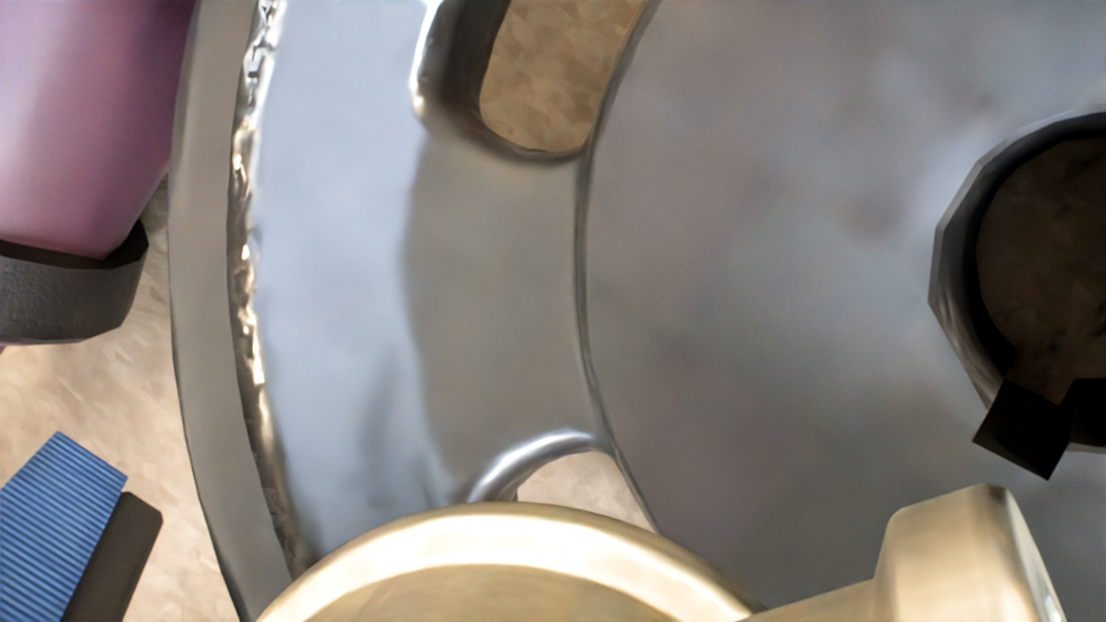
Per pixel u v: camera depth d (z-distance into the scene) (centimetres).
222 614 15.4
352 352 10.9
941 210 9.3
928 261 9.4
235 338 10.8
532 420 10.6
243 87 10.7
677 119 9.8
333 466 10.9
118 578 5.1
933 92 9.3
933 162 9.3
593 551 7.1
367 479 10.9
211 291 10.9
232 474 10.9
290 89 10.8
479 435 10.8
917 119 9.3
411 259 10.8
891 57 9.4
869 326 9.5
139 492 15.6
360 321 10.9
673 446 10.0
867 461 9.6
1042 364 12.6
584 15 13.7
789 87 9.6
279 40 10.7
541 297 10.6
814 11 9.5
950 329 9.8
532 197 10.5
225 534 11.0
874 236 9.5
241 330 10.9
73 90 12.3
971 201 10.2
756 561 9.9
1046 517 9.3
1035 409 12.0
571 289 10.5
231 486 10.9
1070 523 9.3
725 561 10.0
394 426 10.9
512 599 6.7
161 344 15.4
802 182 9.6
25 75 12.0
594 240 10.1
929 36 9.3
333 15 10.6
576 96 13.8
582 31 13.7
